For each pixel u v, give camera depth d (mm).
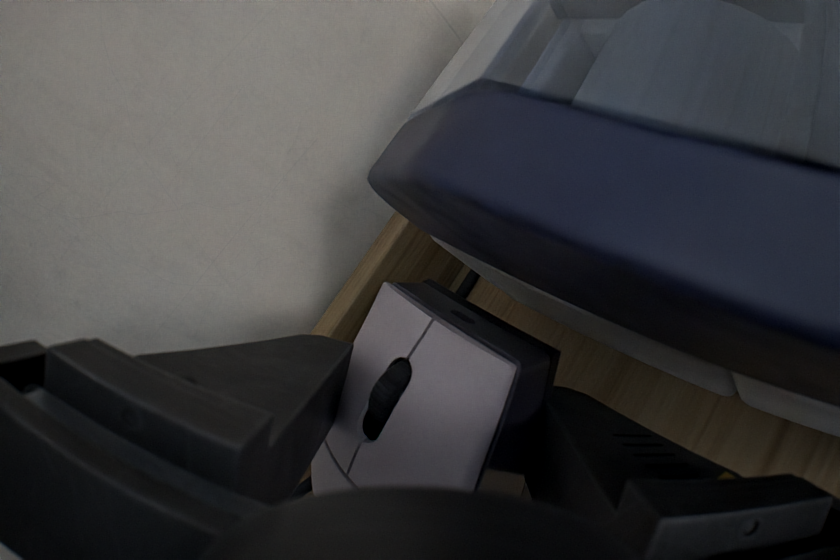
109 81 139
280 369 87
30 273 119
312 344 111
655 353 105
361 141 216
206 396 53
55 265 126
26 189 119
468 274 215
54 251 126
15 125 115
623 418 98
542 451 95
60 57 126
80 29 130
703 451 115
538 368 102
